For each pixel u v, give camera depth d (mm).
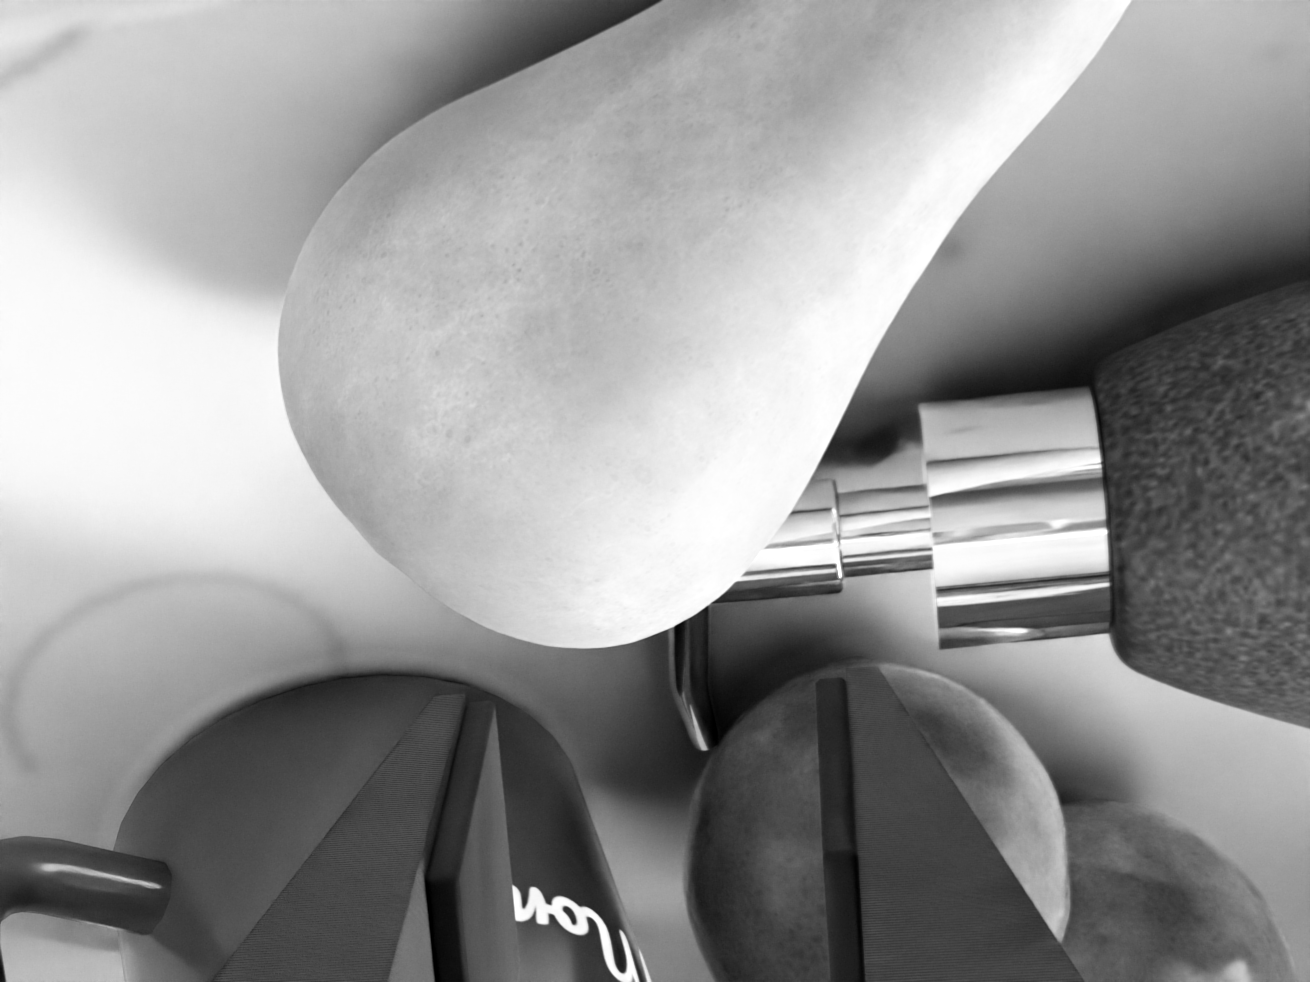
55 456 479
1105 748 557
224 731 515
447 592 425
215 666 514
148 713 519
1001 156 419
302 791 502
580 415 404
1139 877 533
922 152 409
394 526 418
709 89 407
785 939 501
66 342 464
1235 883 539
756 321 408
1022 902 192
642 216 404
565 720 534
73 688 513
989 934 189
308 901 206
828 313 413
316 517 495
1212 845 546
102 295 459
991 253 477
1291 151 471
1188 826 549
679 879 566
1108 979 528
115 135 441
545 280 402
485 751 233
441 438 407
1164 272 484
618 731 537
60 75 433
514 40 439
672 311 403
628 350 403
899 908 194
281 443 483
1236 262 485
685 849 522
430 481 410
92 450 479
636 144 406
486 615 426
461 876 214
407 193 412
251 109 441
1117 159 468
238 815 504
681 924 574
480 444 406
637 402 404
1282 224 481
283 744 509
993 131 413
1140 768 562
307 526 496
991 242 475
